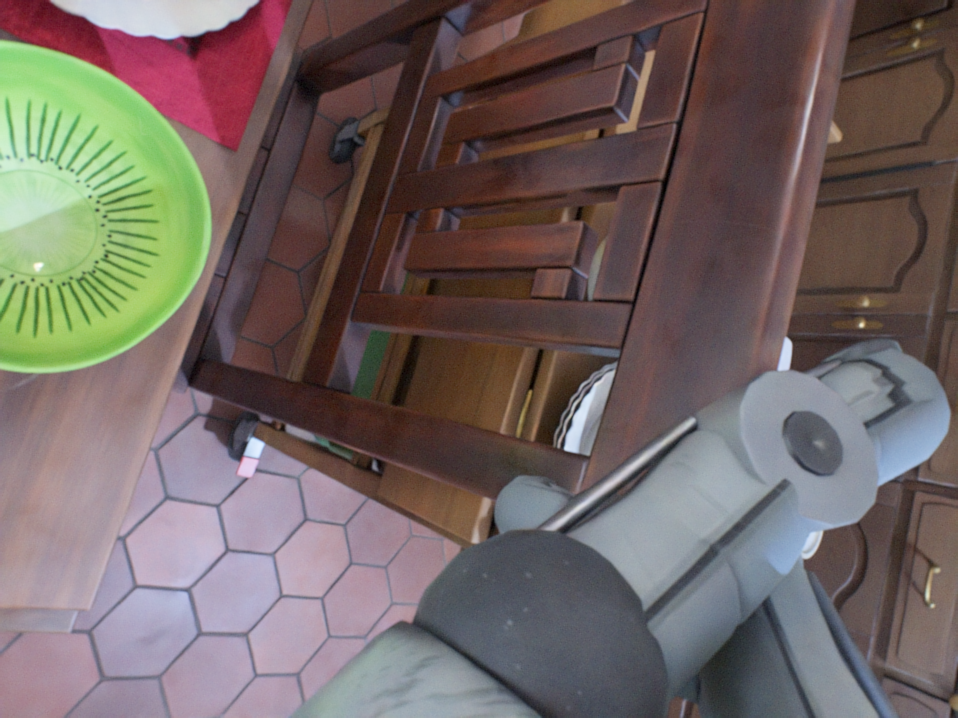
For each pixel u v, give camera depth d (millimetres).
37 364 299
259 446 1067
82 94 319
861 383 71
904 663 1516
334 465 794
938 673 1460
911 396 70
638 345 305
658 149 332
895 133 1944
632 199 334
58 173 346
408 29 563
